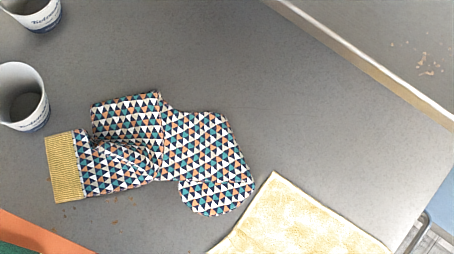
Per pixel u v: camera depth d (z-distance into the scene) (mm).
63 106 824
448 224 1531
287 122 815
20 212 791
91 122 811
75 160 804
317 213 783
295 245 774
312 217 782
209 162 794
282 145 808
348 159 802
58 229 786
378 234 778
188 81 830
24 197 796
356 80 827
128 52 841
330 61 834
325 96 822
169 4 857
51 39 847
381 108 817
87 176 798
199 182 795
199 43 843
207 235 781
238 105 821
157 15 853
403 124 812
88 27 851
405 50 622
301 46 840
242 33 845
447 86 613
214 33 846
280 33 844
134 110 808
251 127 814
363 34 627
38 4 855
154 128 807
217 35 845
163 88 828
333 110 818
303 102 821
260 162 803
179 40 844
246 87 827
